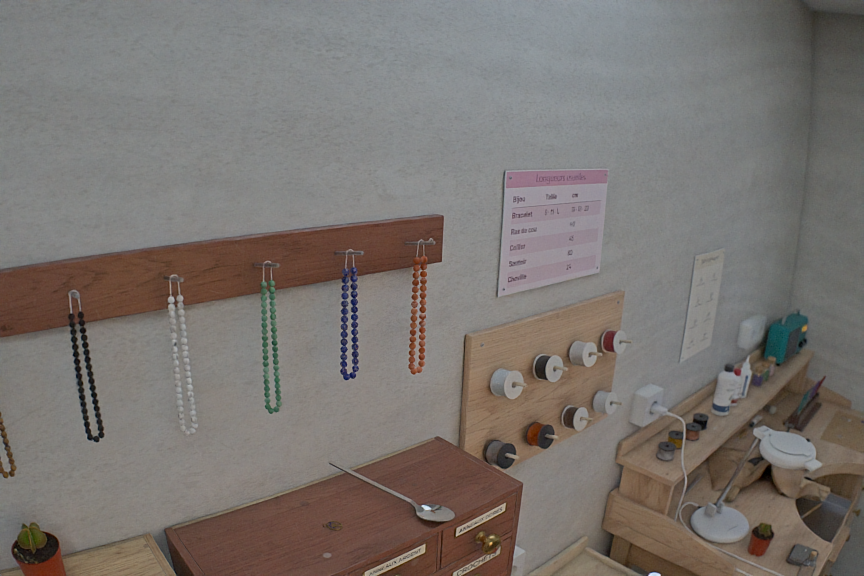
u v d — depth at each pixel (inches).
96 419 25.06
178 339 27.34
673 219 56.54
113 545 25.99
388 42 31.58
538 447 47.85
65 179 22.25
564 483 53.51
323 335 32.94
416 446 38.95
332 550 28.27
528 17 38.09
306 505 31.83
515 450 43.01
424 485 34.58
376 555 28.19
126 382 25.86
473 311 40.36
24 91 20.12
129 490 26.69
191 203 26.48
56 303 22.36
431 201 36.01
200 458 29.21
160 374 27.00
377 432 37.01
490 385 41.39
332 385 34.02
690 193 58.08
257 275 28.79
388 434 37.66
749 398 71.45
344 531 29.88
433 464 36.88
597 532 61.18
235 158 27.47
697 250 61.73
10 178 20.54
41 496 23.45
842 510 68.42
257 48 26.83
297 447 33.23
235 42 26.03
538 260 43.45
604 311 49.88
